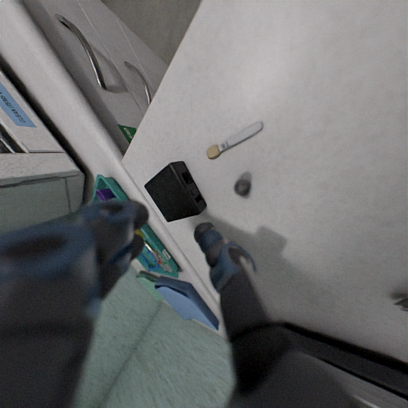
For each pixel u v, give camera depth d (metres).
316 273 0.116
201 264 0.227
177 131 0.117
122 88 0.295
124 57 0.339
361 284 0.100
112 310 0.515
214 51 0.076
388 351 0.117
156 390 0.376
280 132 0.079
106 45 0.297
